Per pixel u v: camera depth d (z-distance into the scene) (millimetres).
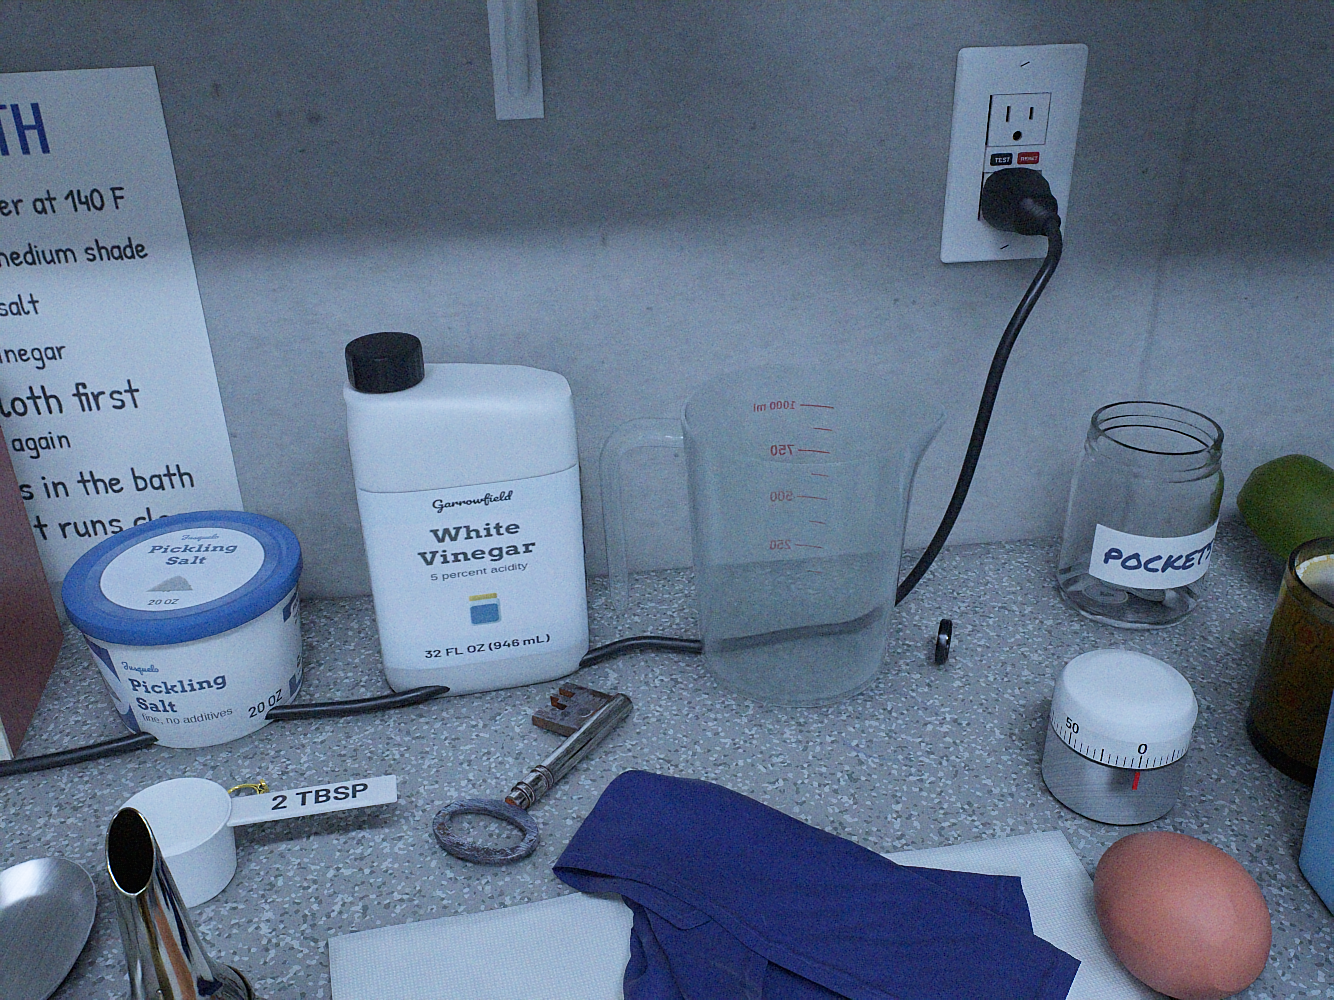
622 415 726
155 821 563
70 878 542
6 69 596
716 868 535
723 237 683
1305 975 500
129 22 593
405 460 596
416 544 617
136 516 714
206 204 638
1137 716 550
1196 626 712
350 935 527
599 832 554
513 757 625
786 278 699
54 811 596
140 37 597
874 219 689
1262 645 695
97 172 622
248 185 637
